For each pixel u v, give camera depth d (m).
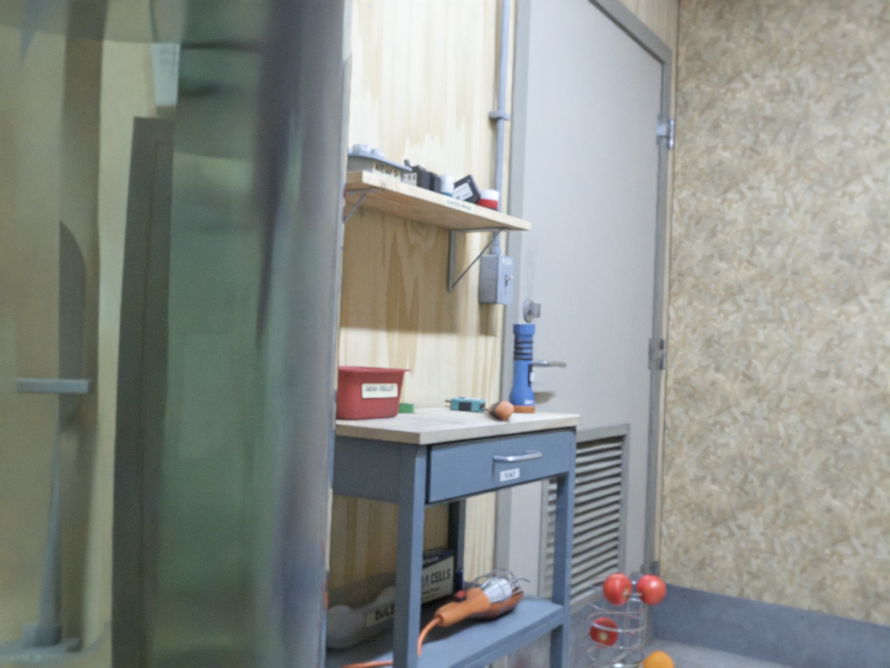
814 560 2.924
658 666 2.314
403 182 1.683
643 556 3.078
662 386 3.199
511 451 1.609
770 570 2.999
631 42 2.876
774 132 3.052
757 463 3.038
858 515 2.856
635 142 2.925
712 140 3.171
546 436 1.729
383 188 1.493
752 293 3.071
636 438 2.995
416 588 1.368
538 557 2.390
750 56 3.109
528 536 2.337
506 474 1.595
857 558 2.852
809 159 2.985
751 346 3.065
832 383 2.916
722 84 3.159
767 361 3.033
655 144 3.087
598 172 2.673
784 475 2.987
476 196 1.826
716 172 3.158
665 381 3.226
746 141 3.104
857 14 2.921
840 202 2.925
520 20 2.207
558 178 2.442
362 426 1.413
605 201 2.724
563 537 1.834
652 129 3.058
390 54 1.776
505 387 2.184
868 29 2.900
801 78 3.010
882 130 2.864
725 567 3.083
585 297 2.613
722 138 3.151
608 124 2.730
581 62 2.552
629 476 2.947
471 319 2.064
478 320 2.091
